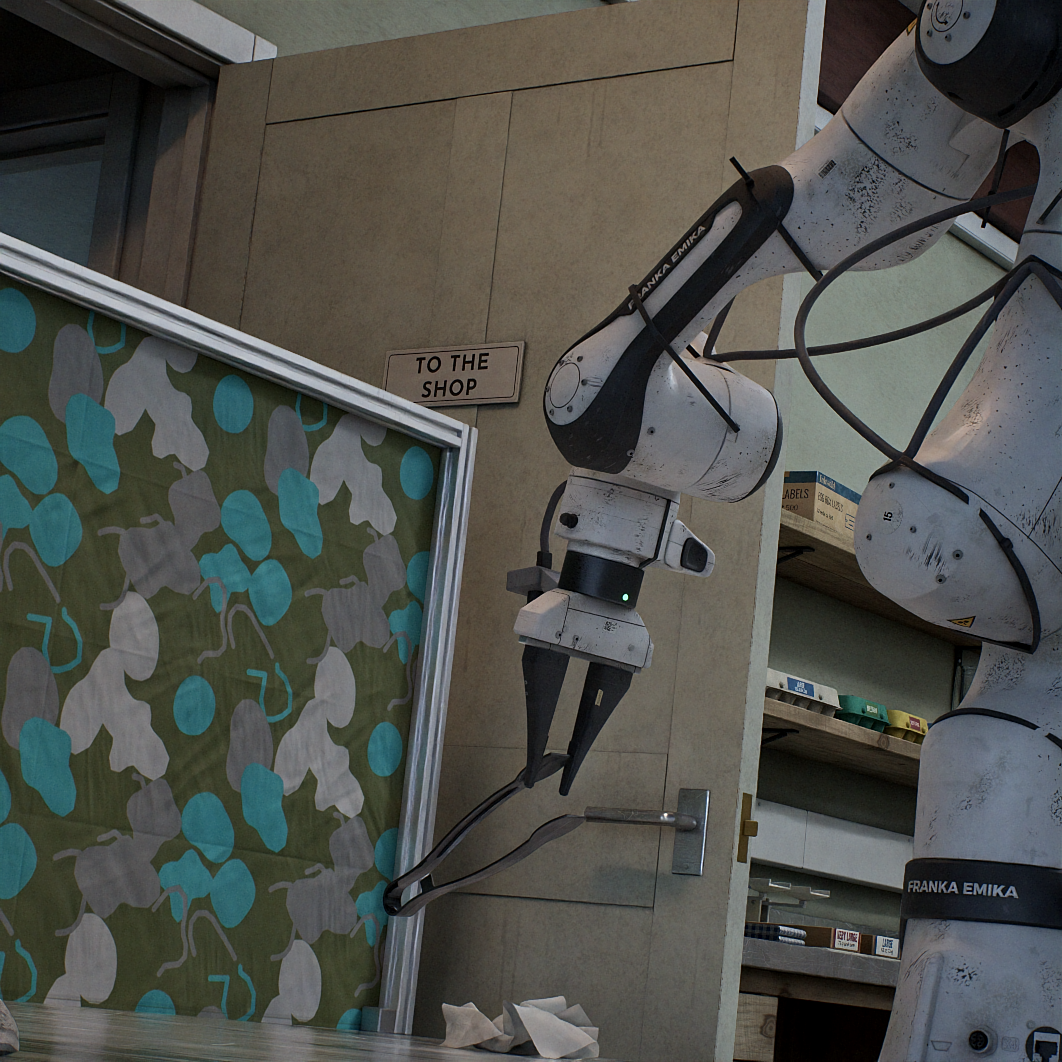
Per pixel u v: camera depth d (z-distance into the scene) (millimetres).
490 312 3286
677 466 1824
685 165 3164
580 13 3304
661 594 3051
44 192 5895
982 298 1843
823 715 4492
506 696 3145
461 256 3329
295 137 3543
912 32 1705
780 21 3127
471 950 3094
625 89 3241
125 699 2535
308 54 3558
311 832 2764
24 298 2435
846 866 4942
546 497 3175
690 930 2929
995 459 1495
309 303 3463
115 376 2533
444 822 3153
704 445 1820
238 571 2676
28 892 2423
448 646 2926
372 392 2820
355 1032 2666
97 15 3516
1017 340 1539
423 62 3436
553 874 3049
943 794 1517
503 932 3074
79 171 5710
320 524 2788
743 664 2964
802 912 4949
